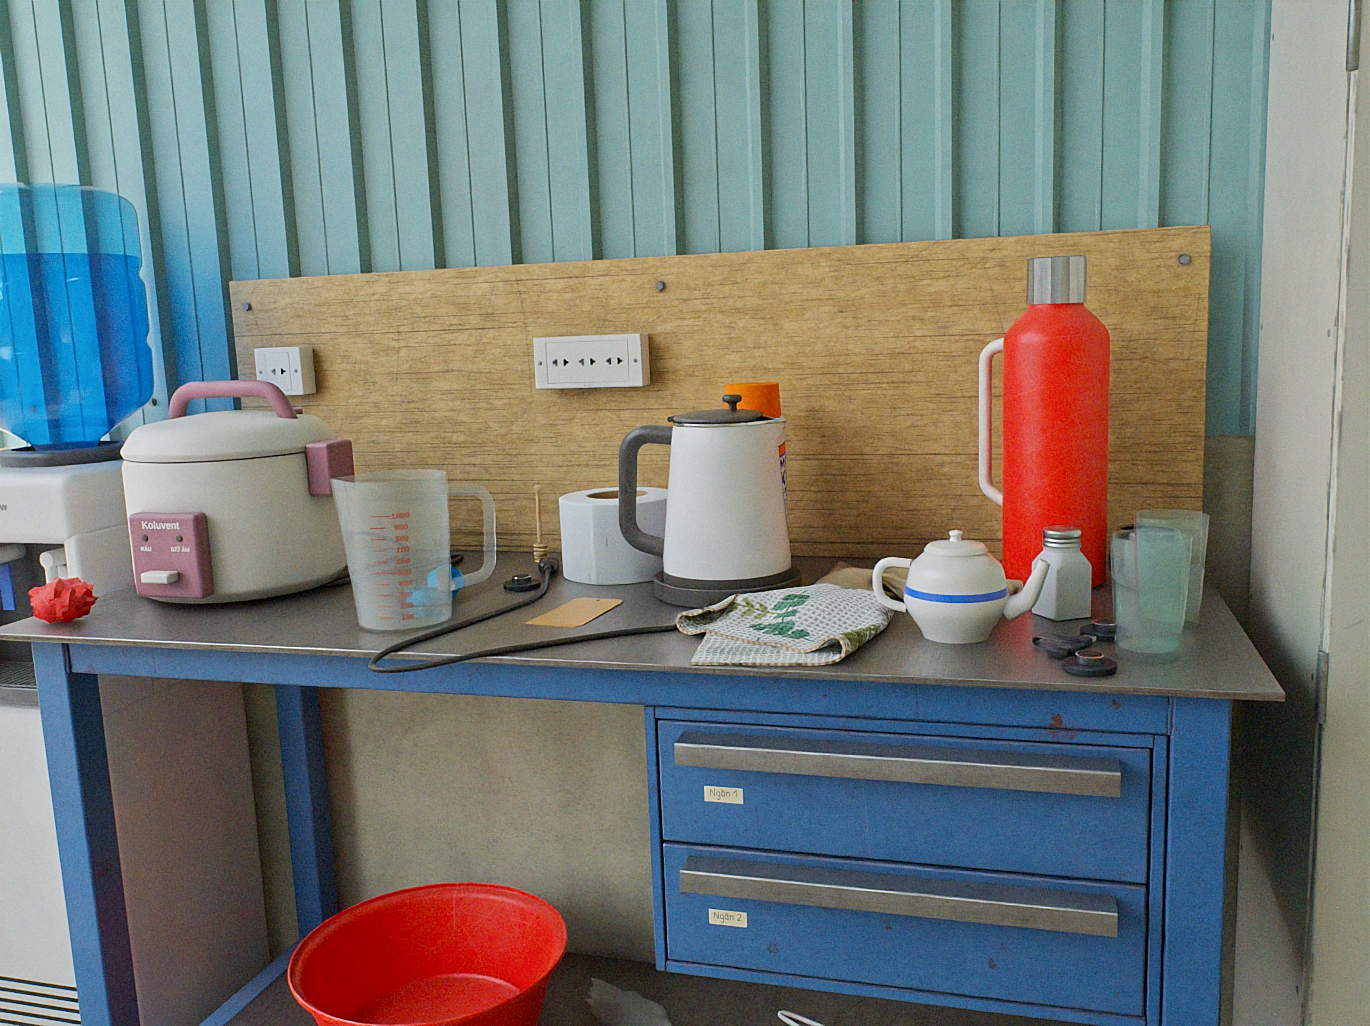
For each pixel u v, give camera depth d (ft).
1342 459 3.601
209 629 4.529
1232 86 4.738
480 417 5.769
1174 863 3.574
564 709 6.064
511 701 6.144
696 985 5.808
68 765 4.762
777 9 5.193
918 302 5.088
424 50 5.659
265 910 6.691
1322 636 3.754
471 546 5.900
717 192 5.395
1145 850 3.606
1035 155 4.984
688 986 5.802
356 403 5.953
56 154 6.386
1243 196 4.789
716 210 5.409
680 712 3.971
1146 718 3.543
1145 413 4.901
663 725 3.997
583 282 5.505
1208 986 3.605
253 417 4.987
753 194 5.297
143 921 5.752
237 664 4.462
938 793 3.762
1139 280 4.825
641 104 5.434
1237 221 4.810
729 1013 5.563
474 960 5.925
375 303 5.830
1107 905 3.598
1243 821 5.043
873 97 5.138
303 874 6.391
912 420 5.178
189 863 6.065
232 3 5.933
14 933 5.836
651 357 5.471
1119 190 4.917
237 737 6.427
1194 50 4.756
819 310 5.215
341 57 5.757
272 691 6.566
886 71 5.106
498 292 5.635
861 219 5.221
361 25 5.763
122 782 5.611
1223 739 3.474
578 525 5.023
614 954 6.218
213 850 6.244
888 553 5.305
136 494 4.852
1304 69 4.025
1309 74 3.952
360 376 5.921
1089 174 4.941
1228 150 4.778
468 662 4.176
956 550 3.888
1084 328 4.405
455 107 5.694
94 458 5.739
